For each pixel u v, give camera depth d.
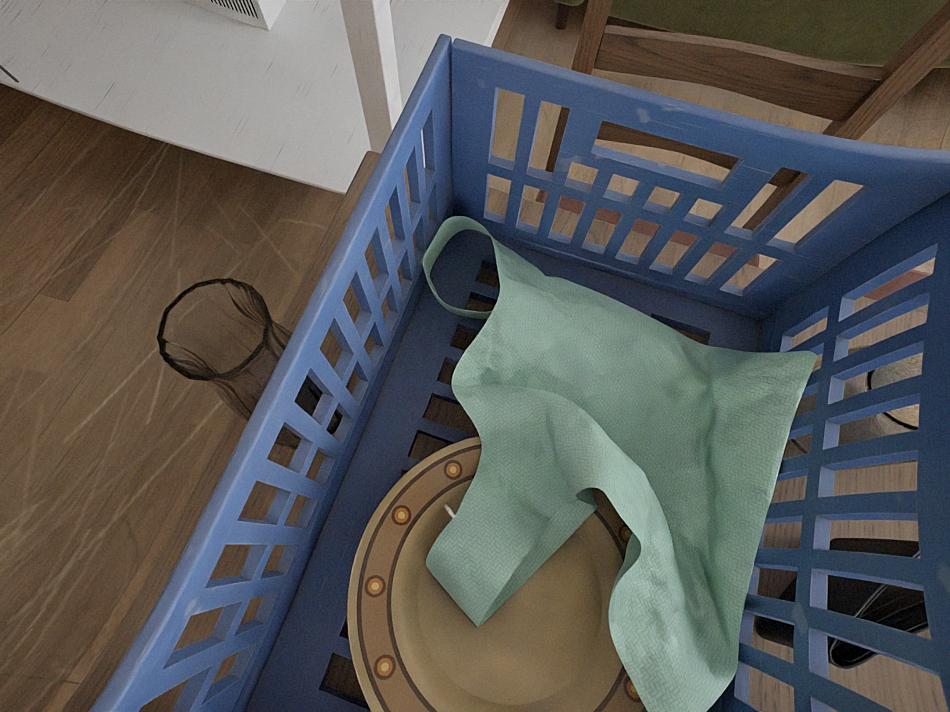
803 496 0.507
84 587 1.147
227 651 0.339
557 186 0.464
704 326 0.545
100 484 1.213
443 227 0.505
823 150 0.353
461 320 0.540
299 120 1.275
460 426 0.519
